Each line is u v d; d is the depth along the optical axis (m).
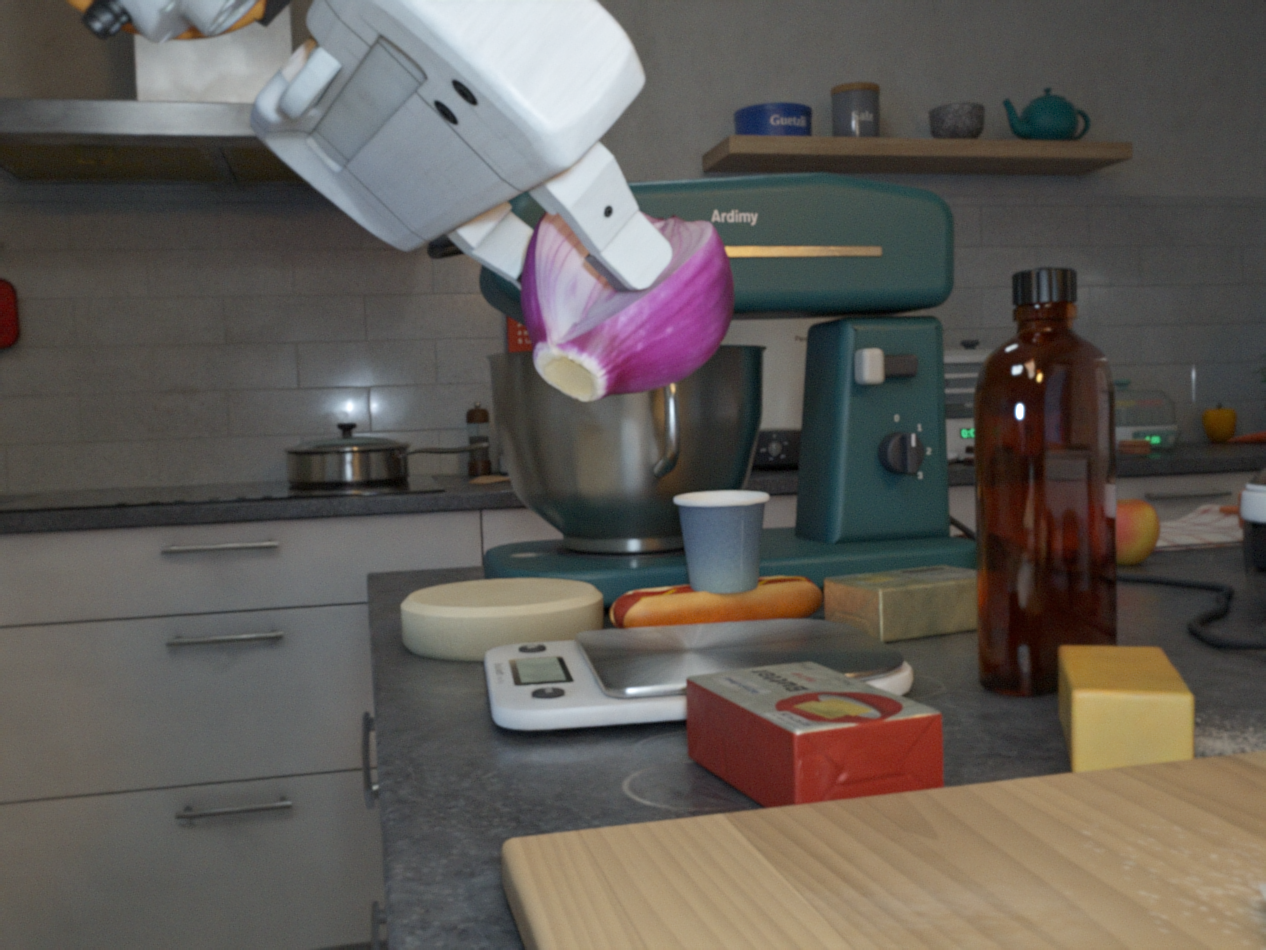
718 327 0.393
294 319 2.709
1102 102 3.132
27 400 2.596
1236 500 2.590
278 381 2.708
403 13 0.290
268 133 0.421
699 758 0.508
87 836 2.108
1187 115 3.188
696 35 2.887
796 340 2.501
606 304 0.385
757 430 0.955
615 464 0.887
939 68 3.028
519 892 0.346
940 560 0.940
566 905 0.330
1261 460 2.571
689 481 0.902
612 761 0.522
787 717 0.445
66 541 2.076
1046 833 0.371
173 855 2.141
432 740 0.565
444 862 0.413
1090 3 3.110
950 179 3.049
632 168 2.869
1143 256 3.172
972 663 0.688
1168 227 3.184
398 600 0.983
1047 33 3.088
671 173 2.890
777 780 0.441
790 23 2.936
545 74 0.293
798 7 2.939
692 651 0.648
